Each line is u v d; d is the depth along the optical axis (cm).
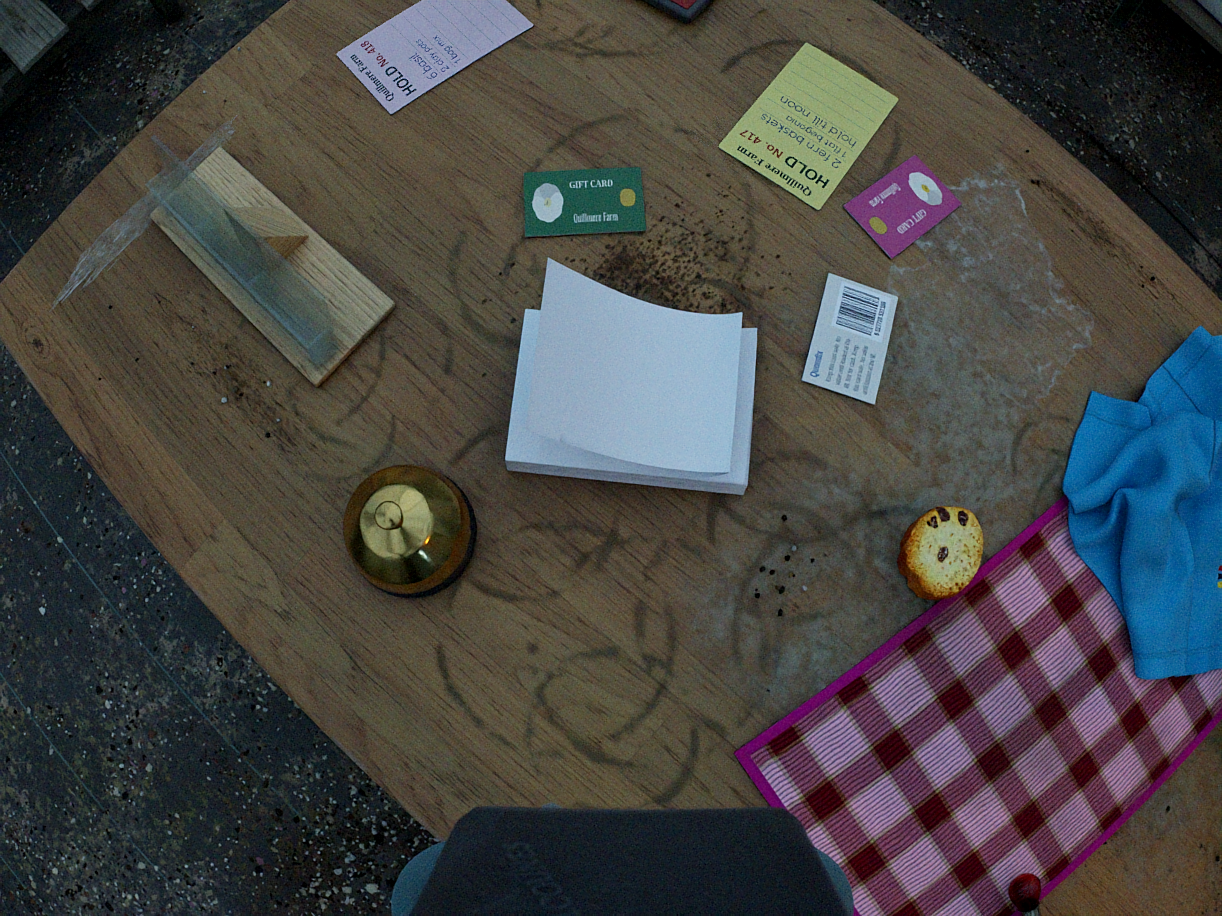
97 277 61.6
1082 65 174.0
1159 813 53.3
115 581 144.9
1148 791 53.3
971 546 55.4
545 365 49.3
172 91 168.5
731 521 58.0
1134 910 51.6
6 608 143.0
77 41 173.1
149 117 167.0
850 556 57.6
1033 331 61.4
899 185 63.6
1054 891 52.2
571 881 6.0
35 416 151.6
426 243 62.1
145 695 140.5
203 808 136.4
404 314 60.9
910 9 175.5
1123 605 56.2
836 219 63.0
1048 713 54.7
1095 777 53.6
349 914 133.1
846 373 60.1
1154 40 177.9
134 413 59.1
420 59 65.7
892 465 59.0
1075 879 52.4
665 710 55.3
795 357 60.6
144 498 57.7
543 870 6.2
